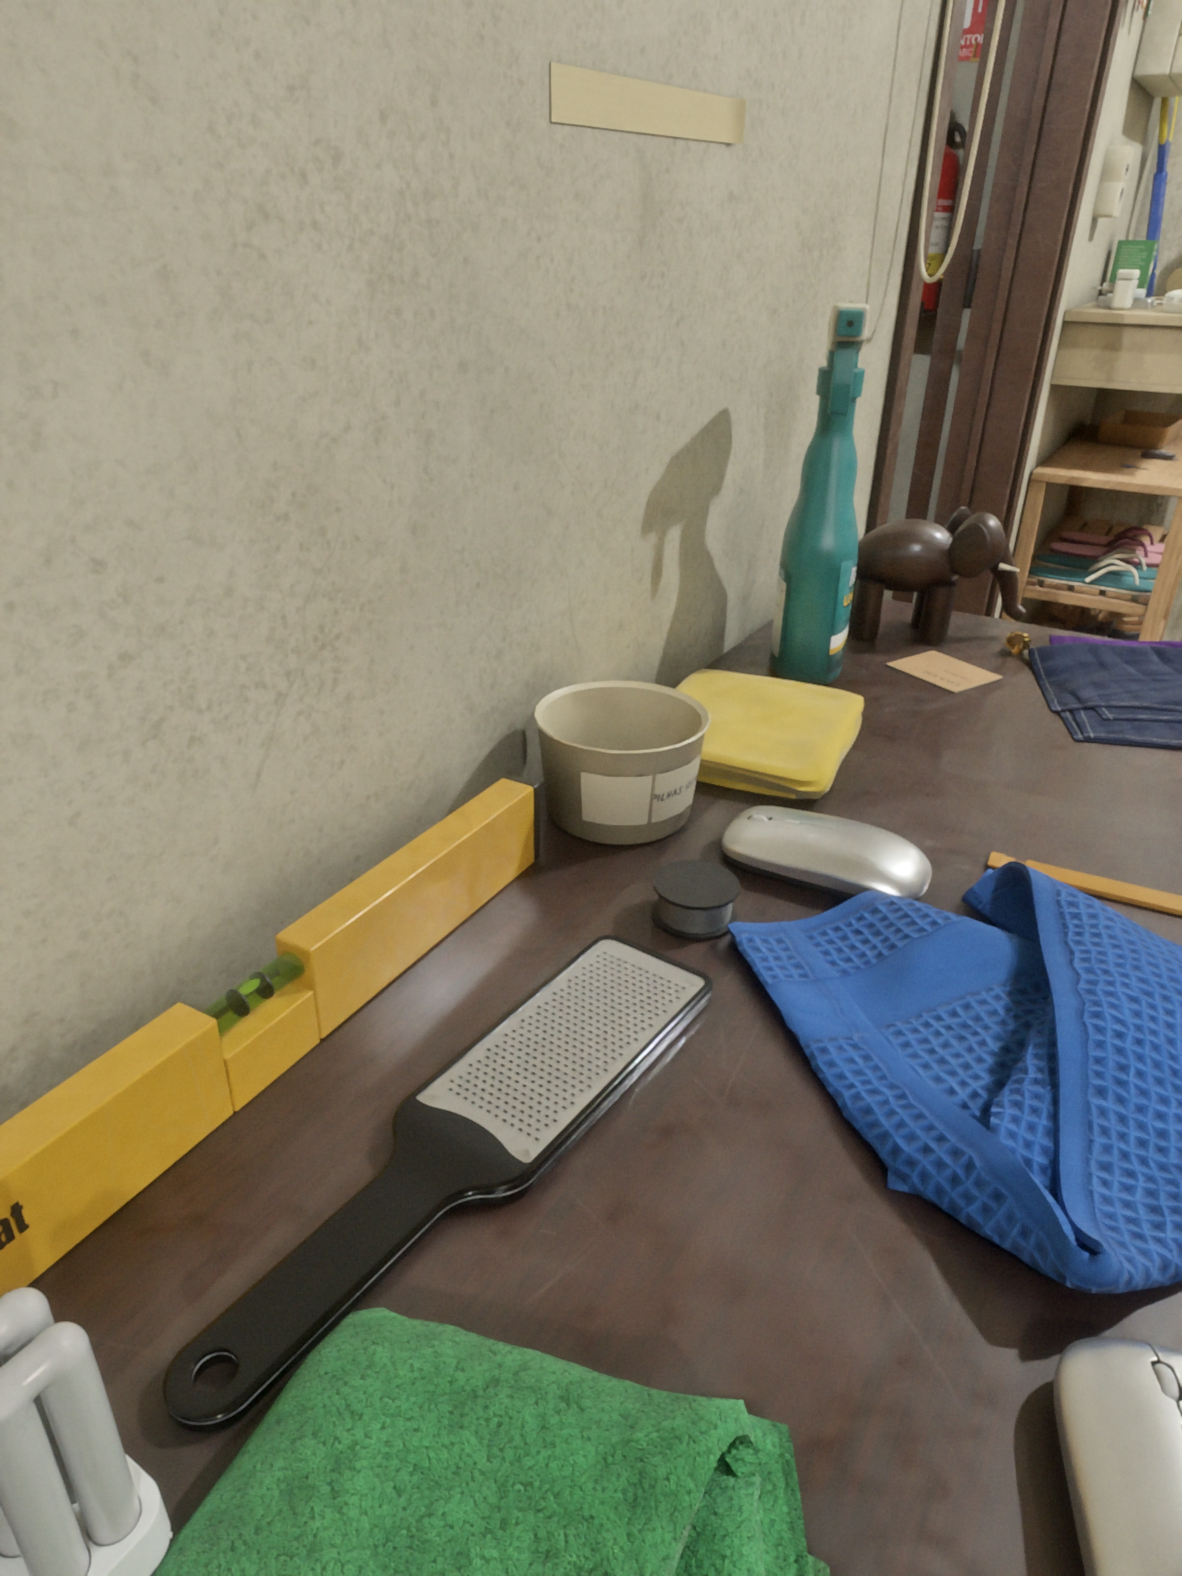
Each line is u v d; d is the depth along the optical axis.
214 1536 0.255
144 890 0.422
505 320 0.528
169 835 0.426
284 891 0.494
